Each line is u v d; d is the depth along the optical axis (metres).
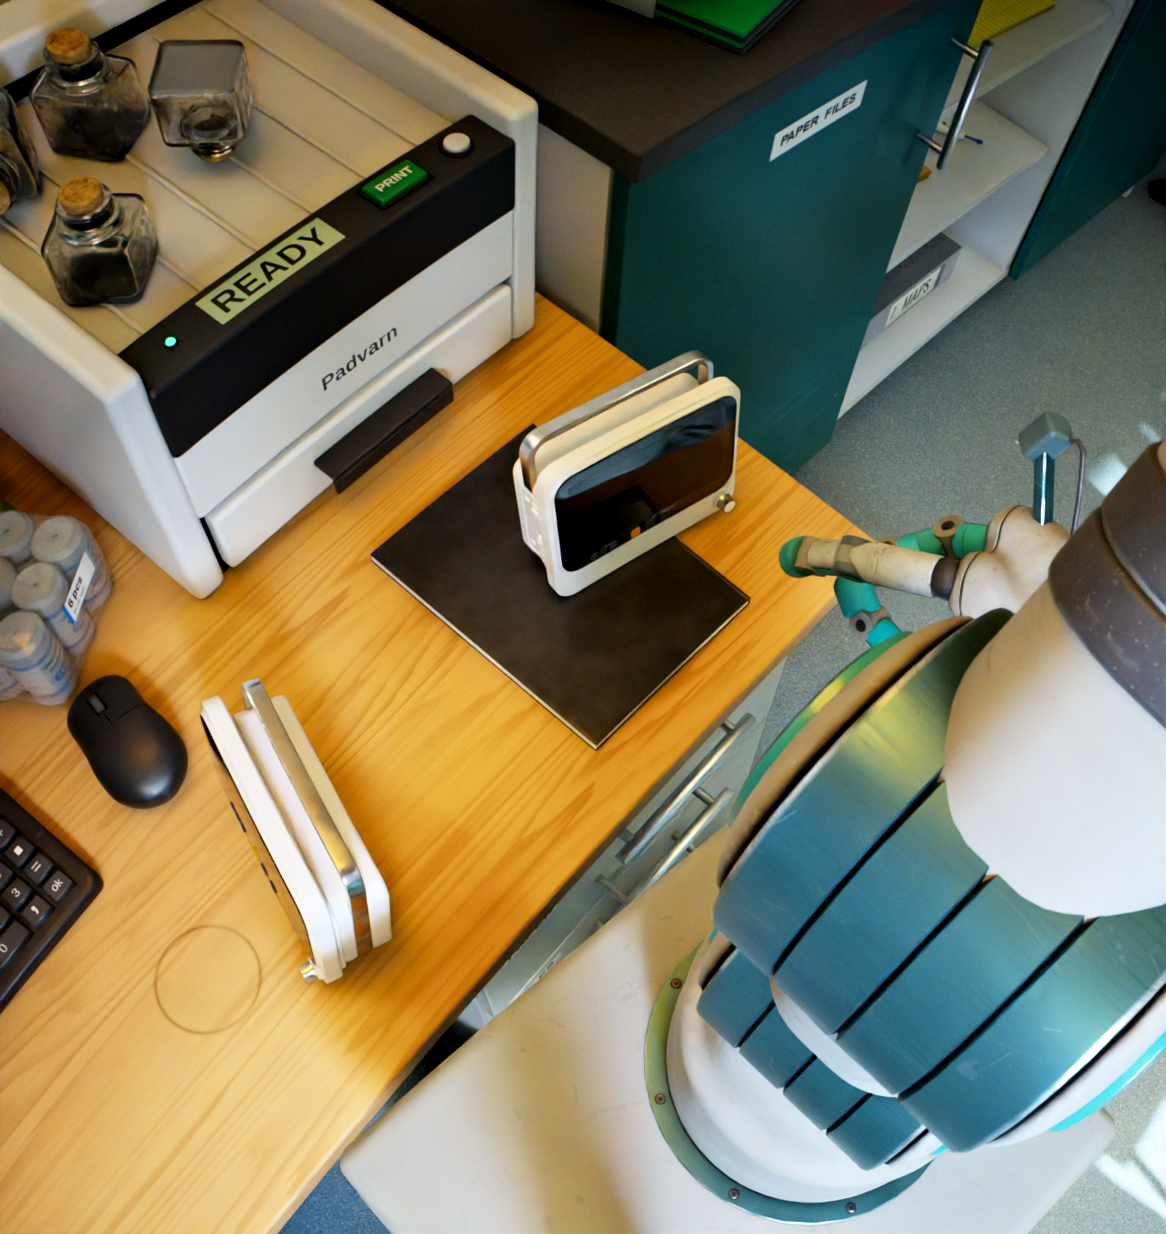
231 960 0.730
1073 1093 0.265
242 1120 0.710
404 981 0.760
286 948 0.742
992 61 1.298
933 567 0.644
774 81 0.835
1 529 0.673
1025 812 0.242
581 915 1.130
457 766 0.802
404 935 0.766
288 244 0.633
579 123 0.775
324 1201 1.367
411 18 0.760
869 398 1.860
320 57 0.696
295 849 0.639
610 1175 0.604
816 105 0.940
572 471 0.733
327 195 0.671
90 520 0.764
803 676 1.707
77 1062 0.686
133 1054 0.698
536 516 0.778
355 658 0.799
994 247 1.856
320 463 0.769
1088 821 0.238
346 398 0.758
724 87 0.814
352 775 0.780
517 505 0.850
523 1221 0.586
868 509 1.806
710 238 0.978
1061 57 1.501
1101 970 0.250
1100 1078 0.263
